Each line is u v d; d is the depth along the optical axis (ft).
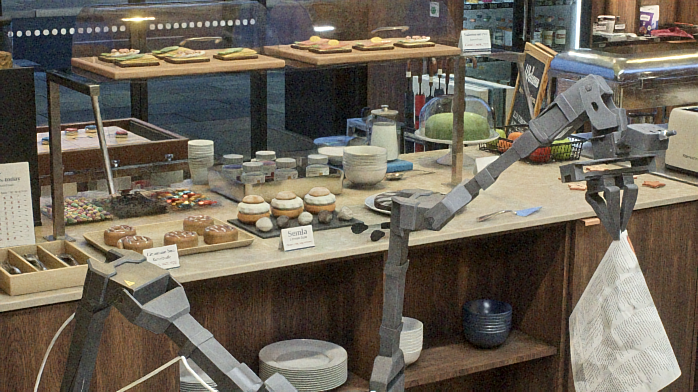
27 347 9.370
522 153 6.282
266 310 11.476
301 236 10.579
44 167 15.690
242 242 10.586
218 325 11.251
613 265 6.151
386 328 6.712
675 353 12.981
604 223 6.145
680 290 12.837
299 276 11.586
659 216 12.478
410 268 12.216
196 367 10.906
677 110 13.524
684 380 13.131
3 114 10.878
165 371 9.999
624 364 6.054
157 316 5.424
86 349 5.708
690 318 12.995
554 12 28.784
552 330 12.286
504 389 13.021
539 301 12.400
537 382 12.565
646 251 12.480
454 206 6.376
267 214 11.266
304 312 11.690
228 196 12.245
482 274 12.691
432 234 11.067
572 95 6.156
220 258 10.301
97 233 10.806
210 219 10.983
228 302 11.257
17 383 9.385
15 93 10.895
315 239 10.877
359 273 11.297
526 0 26.726
